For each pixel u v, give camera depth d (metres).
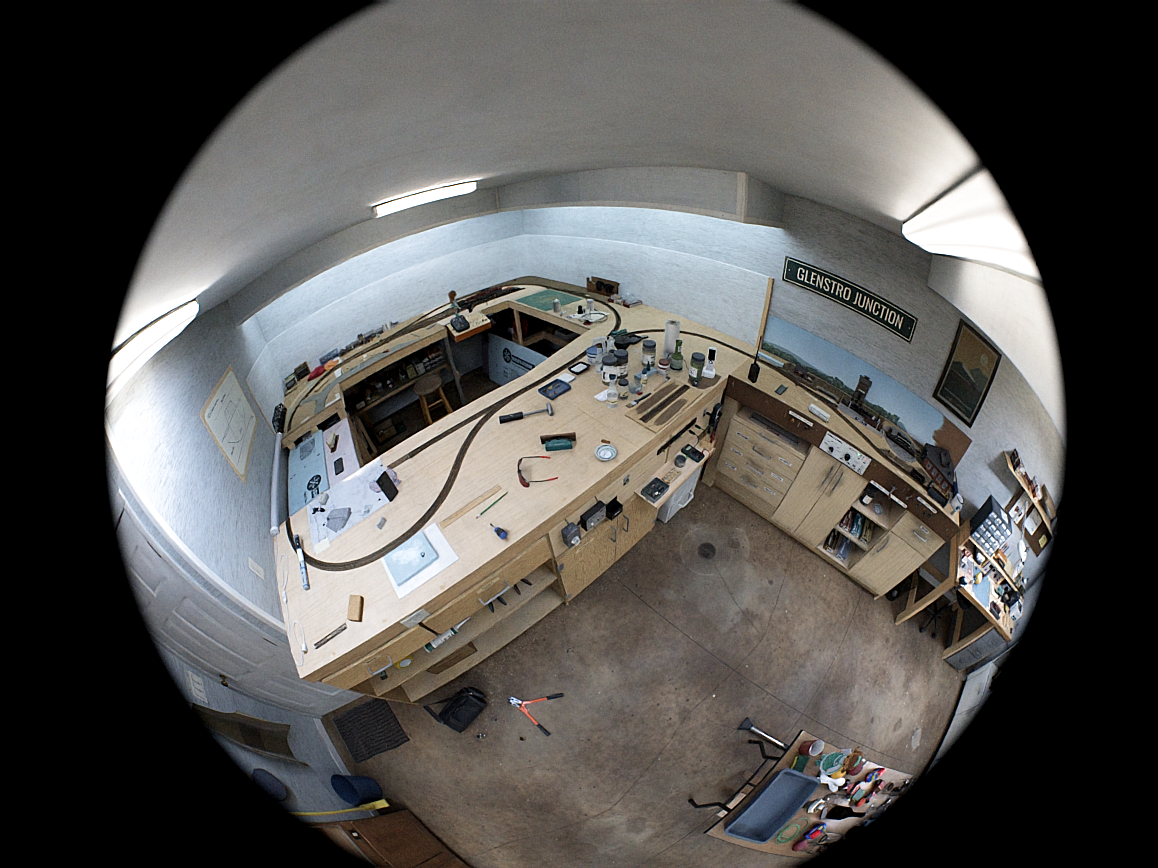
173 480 0.328
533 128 0.477
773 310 1.955
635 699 1.398
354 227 1.639
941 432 1.137
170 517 0.256
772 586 1.841
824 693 1.114
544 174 1.689
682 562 2.090
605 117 0.420
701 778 0.897
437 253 2.966
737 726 1.139
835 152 0.278
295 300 2.013
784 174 0.731
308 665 0.625
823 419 1.536
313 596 0.868
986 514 0.663
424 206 1.961
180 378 0.452
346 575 0.976
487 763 1.035
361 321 2.715
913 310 1.056
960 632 0.676
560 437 1.495
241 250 0.367
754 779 0.708
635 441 1.507
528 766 1.049
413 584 0.983
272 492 1.227
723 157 0.732
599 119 0.436
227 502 0.715
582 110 0.369
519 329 3.352
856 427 1.479
